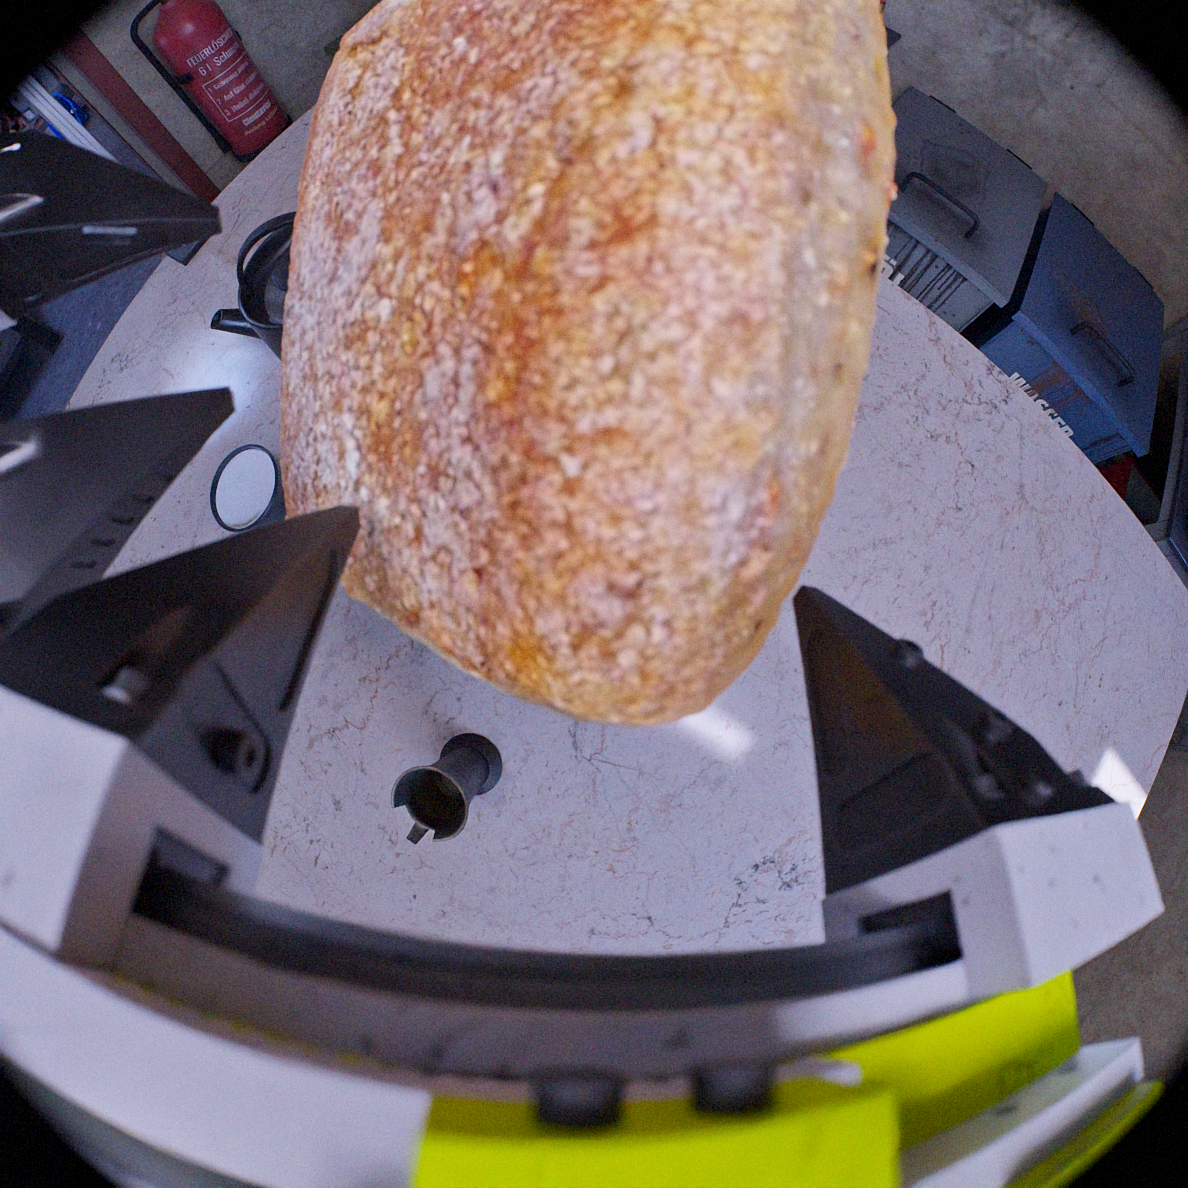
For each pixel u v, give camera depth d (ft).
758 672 1.295
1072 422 1.925
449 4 0.185
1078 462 1.304
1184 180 1.054
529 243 0.196
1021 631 1.272
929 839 0.181
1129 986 1.678
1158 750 1.203
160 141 2.025
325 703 1.325
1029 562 1.287
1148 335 1.636
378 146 0.258
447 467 0.271
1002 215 1.708
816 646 0.314
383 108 0.246
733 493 0.209
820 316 0.188
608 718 0.278
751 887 1.249
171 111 1.911
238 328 1.214
